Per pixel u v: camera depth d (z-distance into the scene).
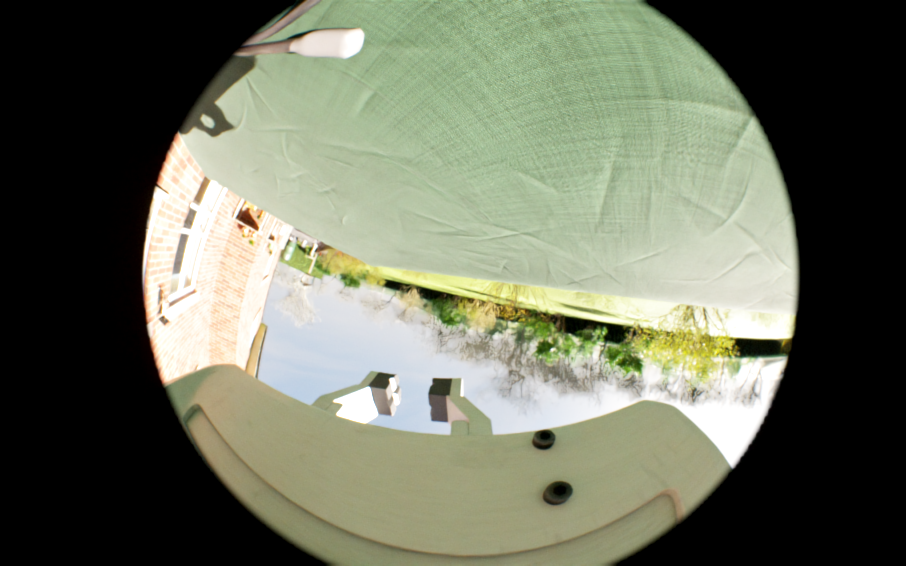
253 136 0.072
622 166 0.060
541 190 0.097
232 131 0.053
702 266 0.081
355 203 0.182
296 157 0.109
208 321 1.379
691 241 0.071
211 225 1.100
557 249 0.155
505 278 0.275
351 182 0.141
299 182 0.155
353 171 0.124
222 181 0.177
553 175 0.084
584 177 0.077
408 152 0.095
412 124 0.075
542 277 0.226
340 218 0.245
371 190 0.148
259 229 2.199
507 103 0.055
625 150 0.053
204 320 1.199
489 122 0.066
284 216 0.342
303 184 0.159
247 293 2.498
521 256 0.194
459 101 0.059
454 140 0.081
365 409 0.071
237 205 1.761
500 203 0.122
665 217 0.071
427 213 0.165
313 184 0.156
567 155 0.069
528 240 0.158
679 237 0.075
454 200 0.134
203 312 1.166
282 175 0.143
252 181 0.168
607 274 0.161
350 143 0.092
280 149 0.096
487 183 0.107
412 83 0.052
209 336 1.374
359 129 0.080
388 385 0.079
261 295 4.754
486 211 0.136
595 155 0.063
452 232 0.190
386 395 0.076
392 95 0.058
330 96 0.055
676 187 0.051
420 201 0.148
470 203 0.132
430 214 0.166
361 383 0.077
